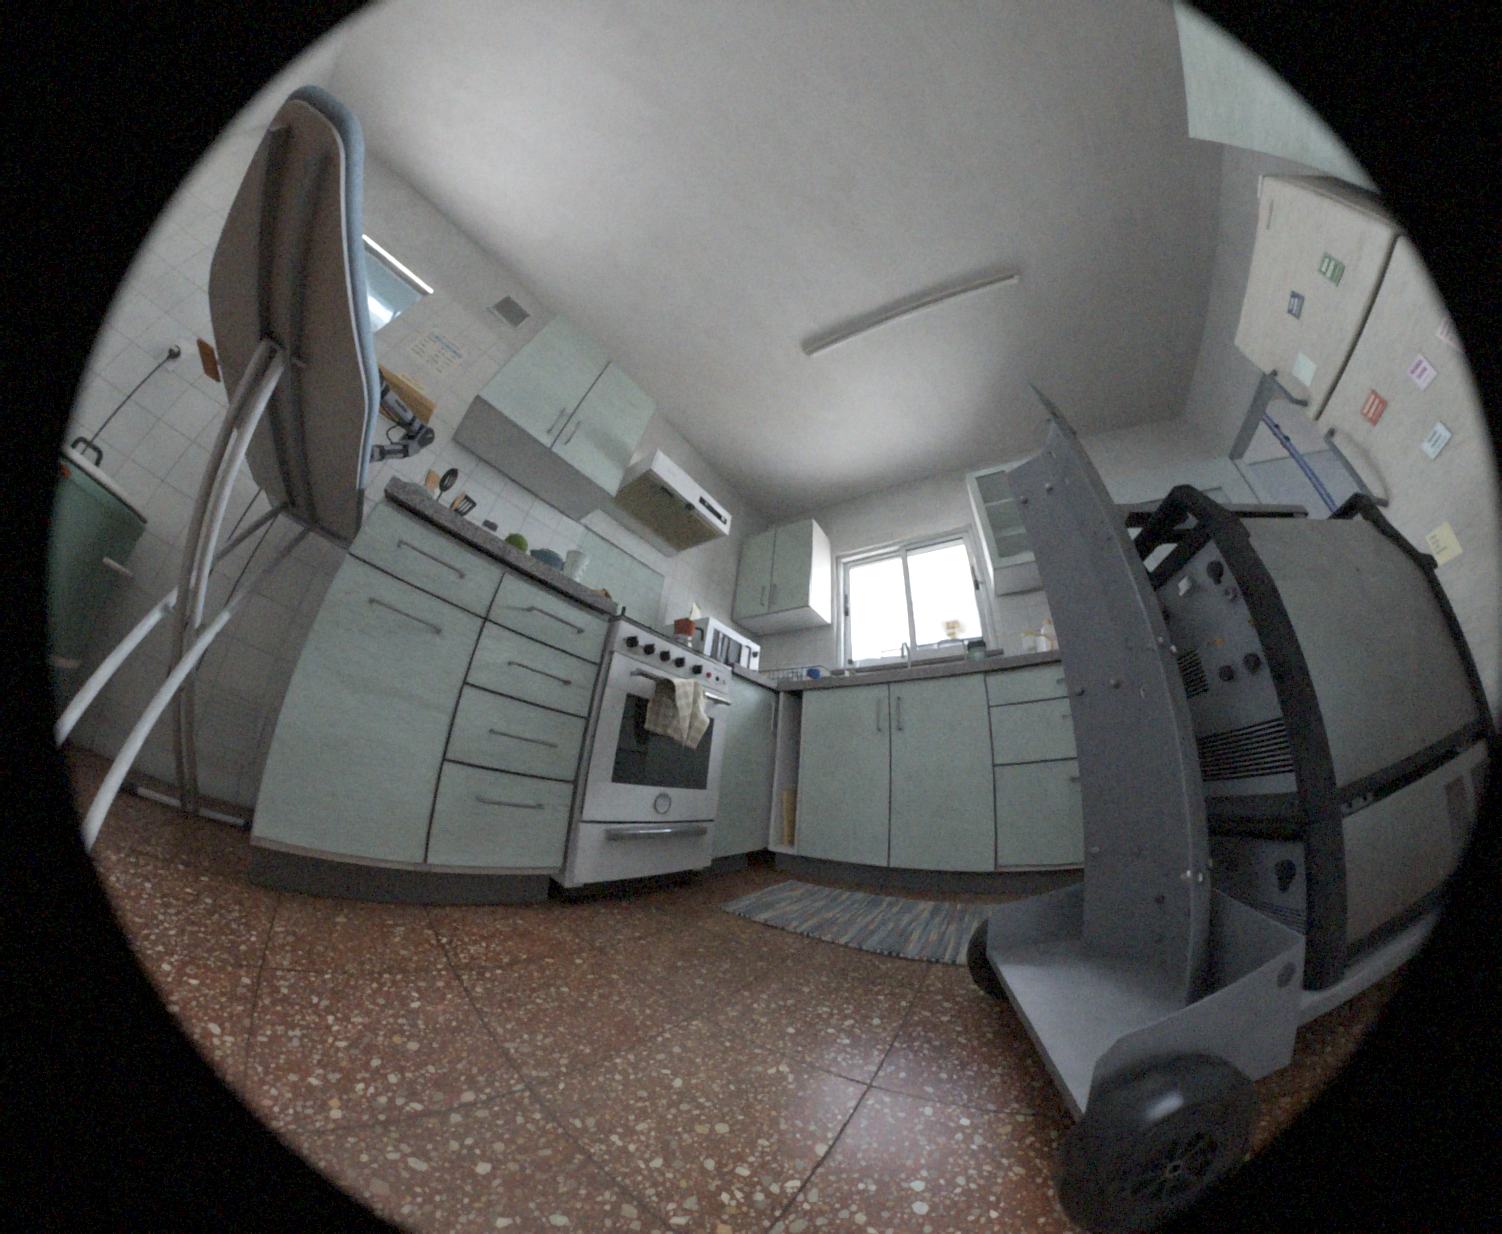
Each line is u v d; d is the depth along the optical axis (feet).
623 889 2.877
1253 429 3.294
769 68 1.869
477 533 2.353
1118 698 1.525
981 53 1.302
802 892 3.645
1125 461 5.646
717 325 5.445
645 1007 1.305
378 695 1.617
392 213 2.188
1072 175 2.326
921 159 2.757
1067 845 2.908
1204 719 1.230
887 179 3.096
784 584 7.848
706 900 3.189
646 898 2.978
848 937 2.402
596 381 4.562
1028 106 1.726
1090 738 1.587
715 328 5.498
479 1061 0.597
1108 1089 0.306
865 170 3.027
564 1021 1.024
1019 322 4.628
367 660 1.593
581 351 4.341
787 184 3.307
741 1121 0.638
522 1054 0.727
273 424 0.923
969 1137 0.470
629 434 5.051
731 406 7.064
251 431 0.666
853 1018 1.344
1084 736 1.619
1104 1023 0.605
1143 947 0.901
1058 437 2.024
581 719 2.967
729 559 8.674
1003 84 1.577
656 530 6.144
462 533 2.245
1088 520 1.834
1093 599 1.796
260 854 0.766
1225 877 0.828
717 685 4.561
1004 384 5.789
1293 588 0.784
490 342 3.979
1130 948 0.947
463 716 2.103
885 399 6.597
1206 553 1.225
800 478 8.876
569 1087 0.643
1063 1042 0.594
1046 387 5.603
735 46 1.600
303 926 0.694
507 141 2.224
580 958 1.644
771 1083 0.857
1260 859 0.669
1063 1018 0.717
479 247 3.564
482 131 1.967
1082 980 0.914
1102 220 2.704
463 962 1.169
